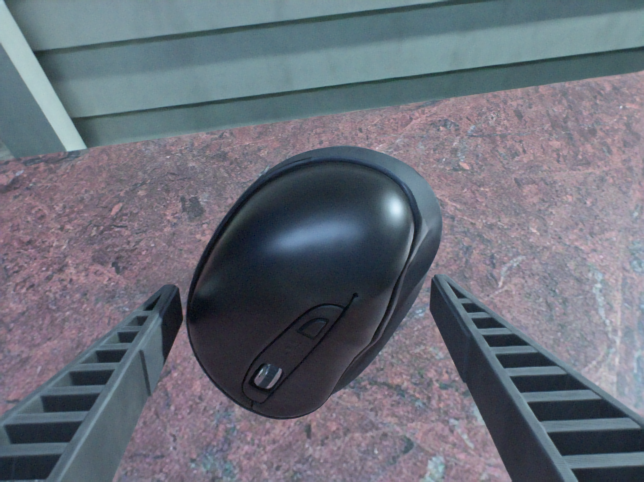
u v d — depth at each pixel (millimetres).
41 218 436
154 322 139
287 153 470
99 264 399
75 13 647
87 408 110
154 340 135
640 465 85
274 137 486
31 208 445
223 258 140
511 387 106
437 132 475
